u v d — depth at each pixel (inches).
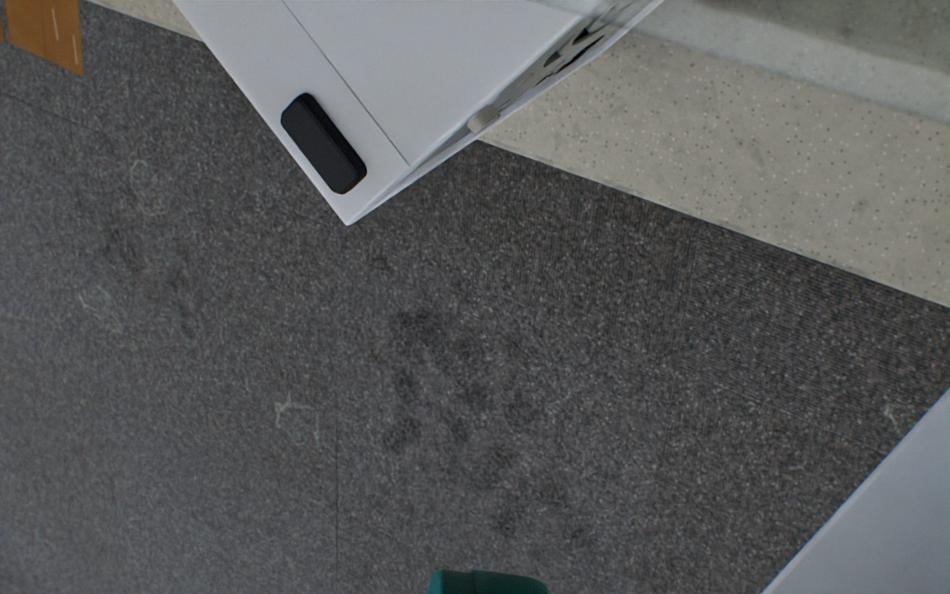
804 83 16.90
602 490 70.32
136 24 73.91
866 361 58.23
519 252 66.19
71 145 81.82
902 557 23.48
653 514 69.10
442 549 79.64
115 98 77.64
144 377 88.54
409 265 70.70
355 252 72.48
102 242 84.48
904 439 22.65
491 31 11.98
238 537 90.88
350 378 77.31
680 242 60.75
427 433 75.80
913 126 16.37
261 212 75.16
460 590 4.96
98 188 82.25
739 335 61.25
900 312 56.29
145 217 81.01
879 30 16.07
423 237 69.26
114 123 78.68
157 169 78.41
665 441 66.47
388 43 12.68
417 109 12.84
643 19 17.73
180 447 89.88
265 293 78.07
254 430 84.54
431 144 12.94
